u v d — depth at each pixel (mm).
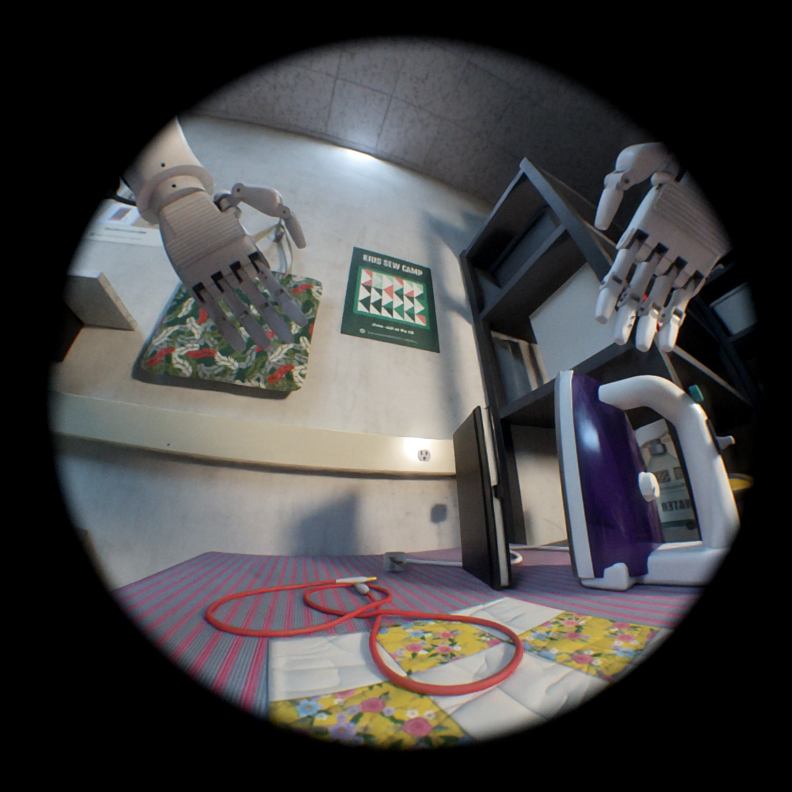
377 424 615
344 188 1013
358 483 542
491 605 188
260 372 511
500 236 927
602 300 171
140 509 364
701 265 147
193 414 437
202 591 189
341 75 908
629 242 166
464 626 154
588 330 578
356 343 689
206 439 430
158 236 591
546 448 785
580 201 765
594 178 1330
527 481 704
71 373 387
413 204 1153
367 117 1101
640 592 155
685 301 161
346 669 104
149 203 171
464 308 922
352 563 386
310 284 662
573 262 630
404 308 808
